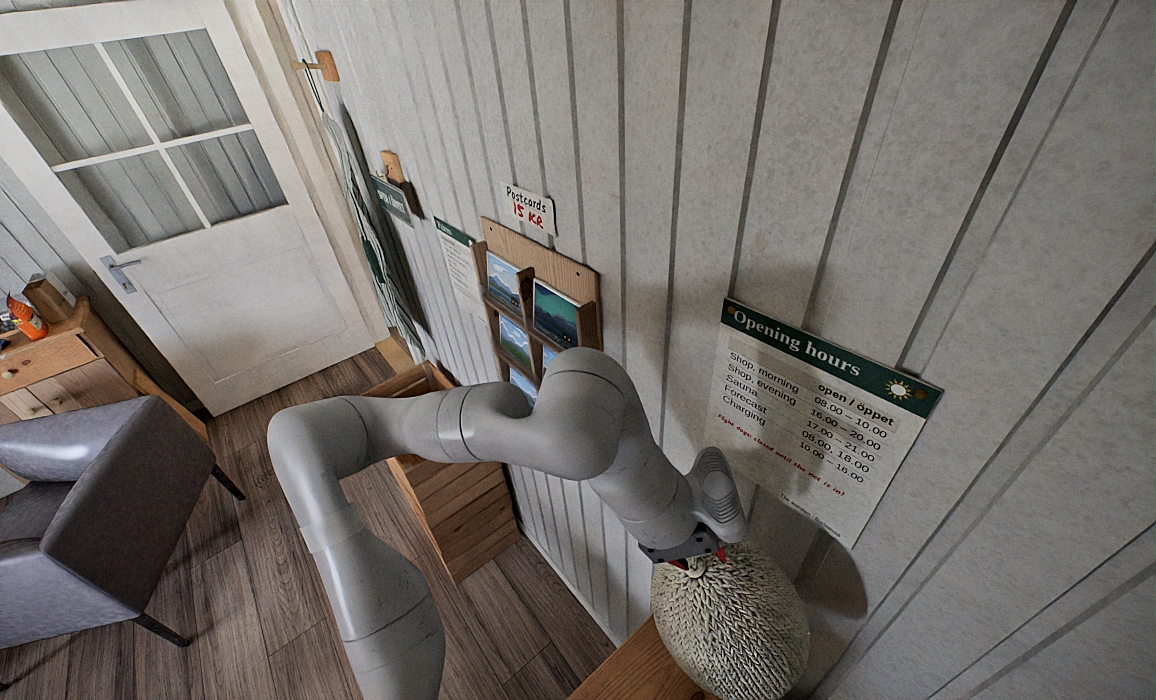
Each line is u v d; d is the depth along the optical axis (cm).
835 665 67.9
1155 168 24.7
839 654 64.8
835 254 40.9
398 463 143.1
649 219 56.2
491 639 166.6
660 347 65.8
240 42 208.6
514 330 100.8
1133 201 25.8
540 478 144.0
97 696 165.7
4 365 195.4
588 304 71.7
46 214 210.2
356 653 44.1
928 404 39.3
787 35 36.2
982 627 45.2
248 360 274.4
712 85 42.2
